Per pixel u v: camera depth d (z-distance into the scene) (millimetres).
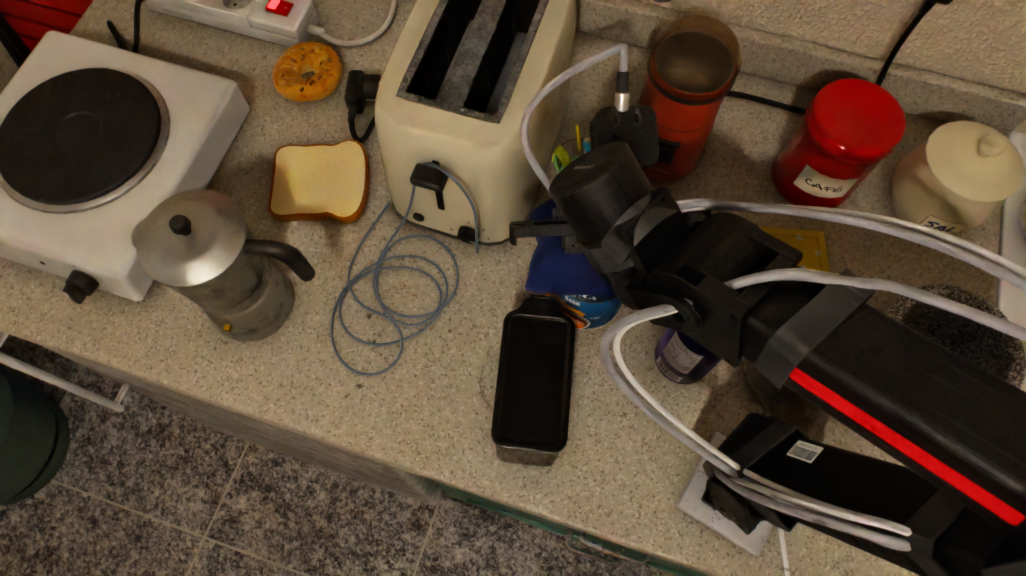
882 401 352
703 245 424
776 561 674
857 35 840
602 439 721
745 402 735
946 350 359
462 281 792
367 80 861
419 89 701
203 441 1614
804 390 398
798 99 888
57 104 797
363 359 757
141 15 952
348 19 946
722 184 839
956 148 724
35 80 825
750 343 408
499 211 731
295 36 900
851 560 673
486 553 1513
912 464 364
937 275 790
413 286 790
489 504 1375
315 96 877
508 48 783
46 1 1255
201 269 612
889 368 359
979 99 823
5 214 754
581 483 704
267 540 1528
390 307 781
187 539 1530
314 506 1555
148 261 616
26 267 804
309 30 918
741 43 862
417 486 1190
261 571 1503
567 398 632
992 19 766
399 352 754
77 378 1675
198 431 1623
